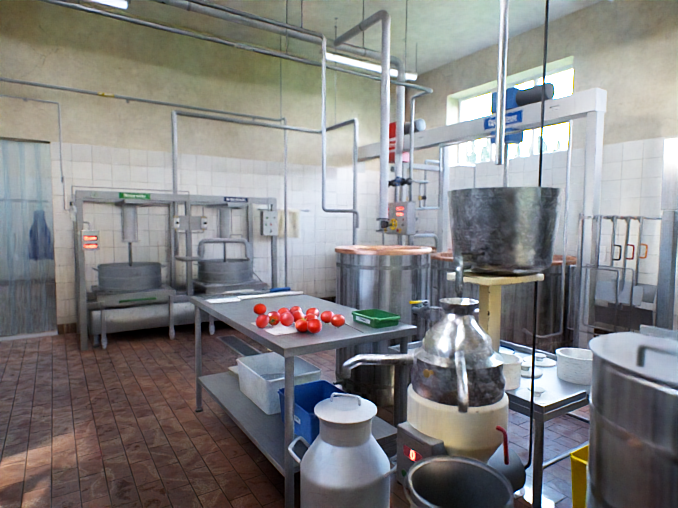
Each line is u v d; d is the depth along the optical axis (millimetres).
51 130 4996
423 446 1410
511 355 2325
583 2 5023
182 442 2641
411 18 5412
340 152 7091
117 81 5320
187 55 5735
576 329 3656
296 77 6592
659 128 4545
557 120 4422
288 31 4187
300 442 2138
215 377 3028
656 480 882
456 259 1510
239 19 3931
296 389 2414
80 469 2355
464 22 5514
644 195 4676
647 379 898
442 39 6020
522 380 2311
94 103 5205
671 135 4461
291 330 2085
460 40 6050
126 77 5370
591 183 4102
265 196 6437
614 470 971
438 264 4773
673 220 1639
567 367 2303
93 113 5205
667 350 894
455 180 6839
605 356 1006
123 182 5418
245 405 2567
